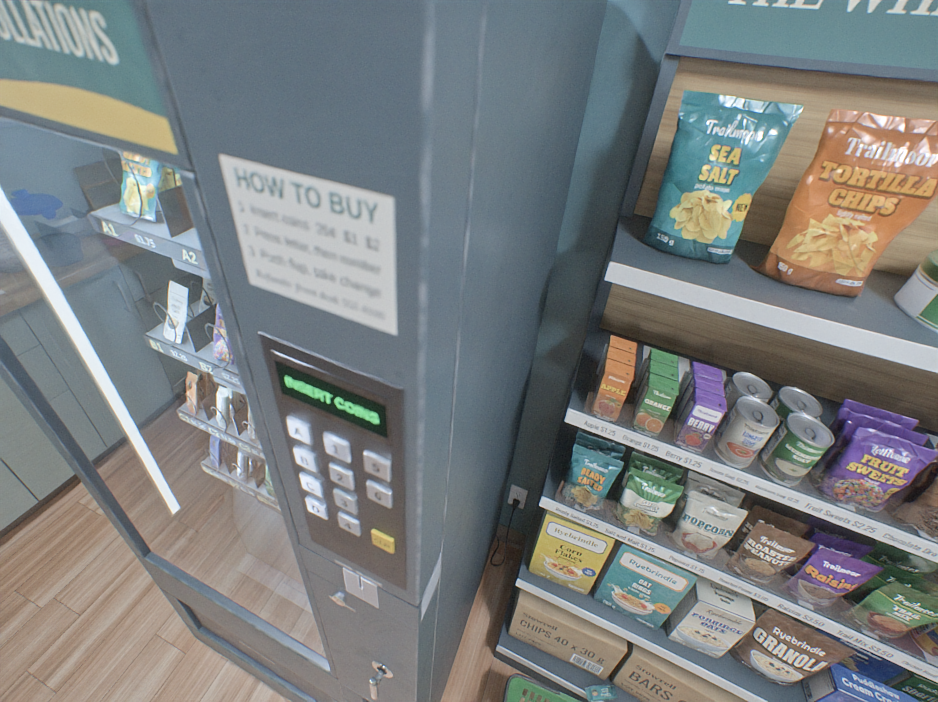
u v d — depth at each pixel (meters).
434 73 0.230
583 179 1.023
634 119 0.917
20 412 1.669
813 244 0.724
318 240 0.316
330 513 0.545
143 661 1.519
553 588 1.284
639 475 0.995
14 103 0.373
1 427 1.628
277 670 1.303
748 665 1.151
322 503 0.538
